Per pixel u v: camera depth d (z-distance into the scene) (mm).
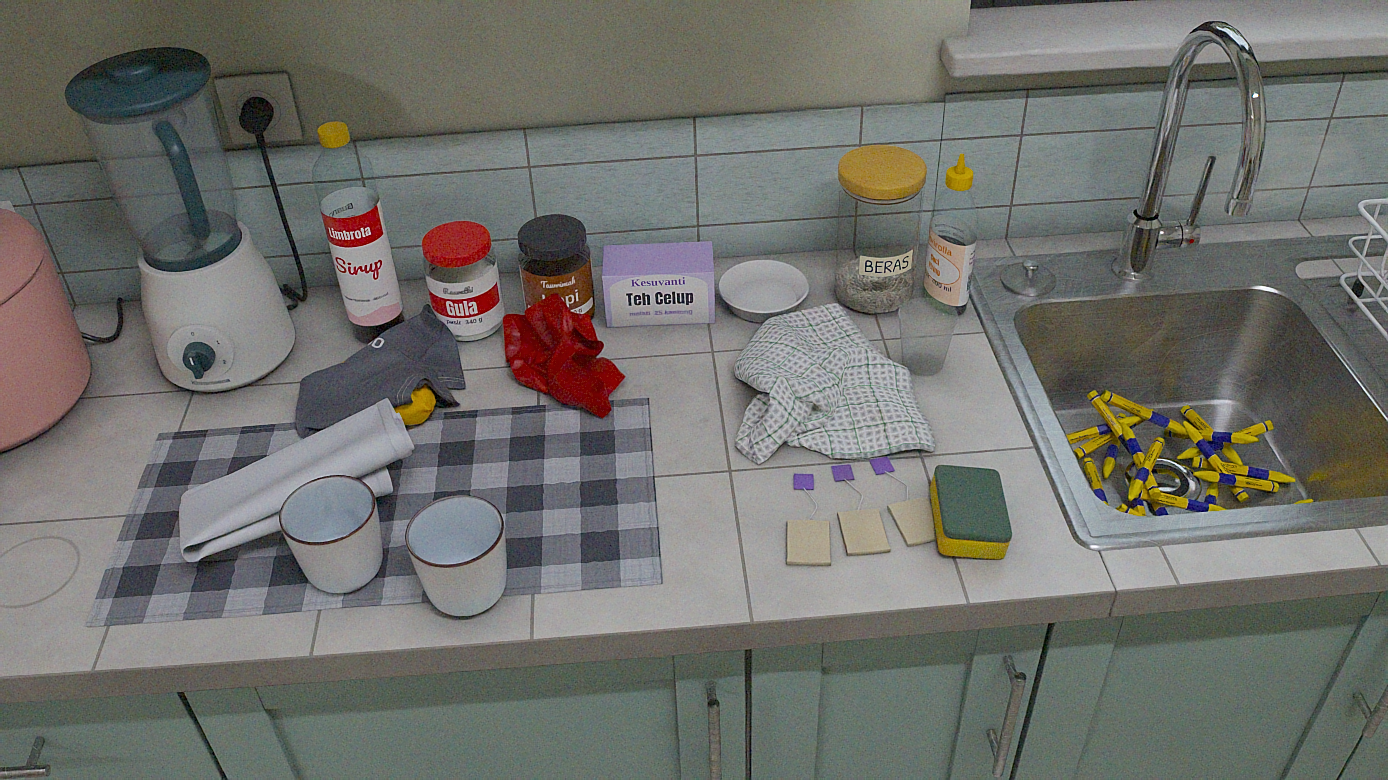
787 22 1372
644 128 1435
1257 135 1172
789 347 1327
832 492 1228
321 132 1286
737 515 1208
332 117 1403
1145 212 1441
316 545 1076
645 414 1328
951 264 1402
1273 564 1133
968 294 1433
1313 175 1546
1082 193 1538
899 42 1398
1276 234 1564
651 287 1418
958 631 1183
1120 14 1436
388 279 1400
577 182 1475
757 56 1396
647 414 1328
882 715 1276
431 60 1369
